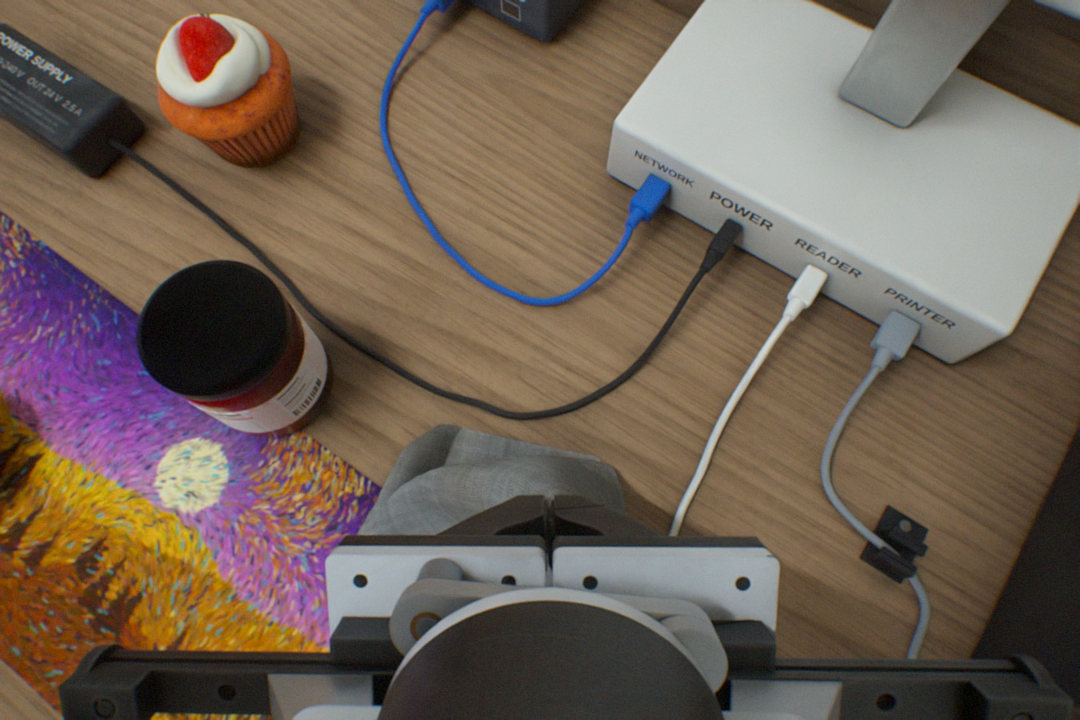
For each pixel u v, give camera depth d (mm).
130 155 386
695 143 332
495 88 406
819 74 342
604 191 383
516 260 372
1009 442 333
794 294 333
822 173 325
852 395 343
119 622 321
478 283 368
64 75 382
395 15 425
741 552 123
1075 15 264
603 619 92
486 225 379
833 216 318
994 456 331
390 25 423
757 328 355
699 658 101
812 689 112
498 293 366
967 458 331
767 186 323
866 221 316
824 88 339
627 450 338
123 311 370
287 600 322
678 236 373
